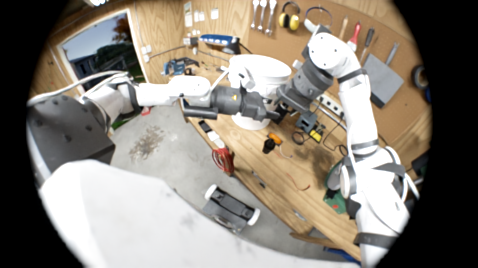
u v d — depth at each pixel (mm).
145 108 1896
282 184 445
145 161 1338
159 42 1410
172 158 1424
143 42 1215
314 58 150
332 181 329
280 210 839
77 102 56
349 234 178
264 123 633
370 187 71
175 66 1108
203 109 296
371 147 96
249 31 766
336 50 102
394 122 189
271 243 726
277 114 336
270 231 831
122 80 207
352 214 81
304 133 650
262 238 782
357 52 276
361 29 186
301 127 637
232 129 663
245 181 1068
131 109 262
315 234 686
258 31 678
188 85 269
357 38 234
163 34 1361
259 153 560
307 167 492
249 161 530
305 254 534
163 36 1386
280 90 301
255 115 330
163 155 1440
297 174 472
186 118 1807
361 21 160
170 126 1813
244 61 601
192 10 1111
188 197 1096
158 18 1108
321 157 524
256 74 400
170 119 1924
